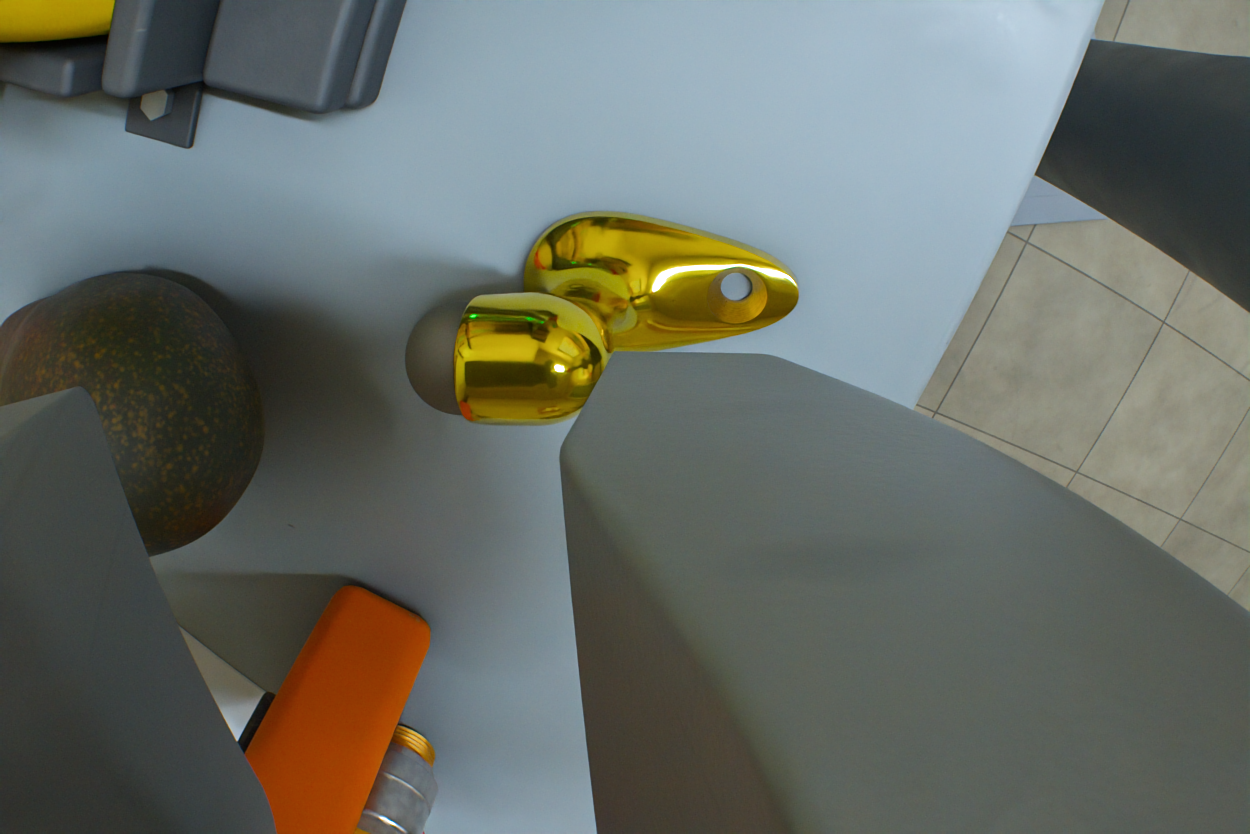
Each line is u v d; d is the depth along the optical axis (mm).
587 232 159
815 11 140
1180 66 365
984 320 1079
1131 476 1171
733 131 153
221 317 183
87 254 178
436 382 126
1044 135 145
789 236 162
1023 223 994
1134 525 1216
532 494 198
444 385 126
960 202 155
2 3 84
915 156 151
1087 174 488
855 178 155
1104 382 1100
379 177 164
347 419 194
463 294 175
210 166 165
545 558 208
